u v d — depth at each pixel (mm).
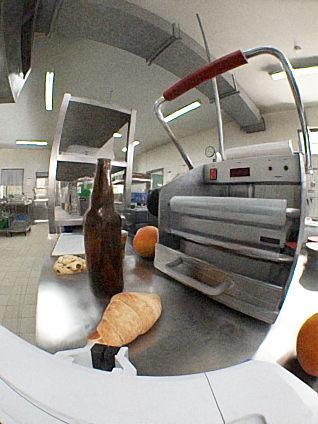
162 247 327
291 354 75
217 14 552
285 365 64
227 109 2017
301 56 623
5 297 793
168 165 4914
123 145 5203
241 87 1660
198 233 336
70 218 748
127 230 757
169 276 334
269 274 200
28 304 872
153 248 410
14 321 595
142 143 5030
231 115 2180
